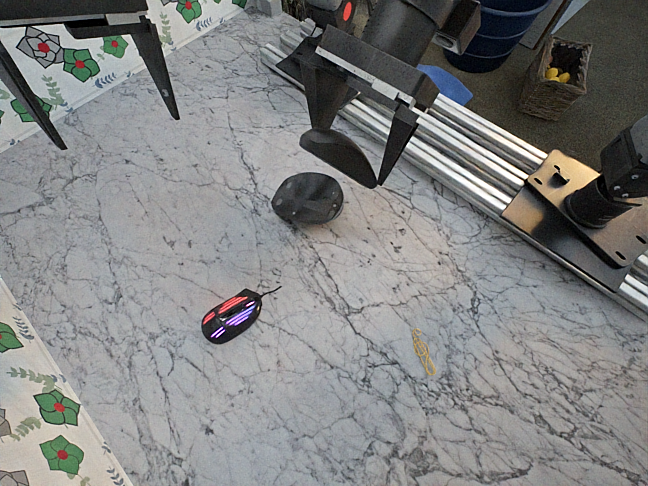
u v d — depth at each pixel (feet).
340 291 1.528
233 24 2.438
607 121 5.900
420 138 1.928
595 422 1.282
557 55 6.026
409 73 0.751
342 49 0.818
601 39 6.908
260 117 2.020
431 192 1.761
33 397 1.161
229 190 1.786
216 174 1.834
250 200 1.755
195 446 1.265
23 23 0.638
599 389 1.332
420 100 0.822
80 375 1.383
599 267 1.438
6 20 0.620
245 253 1.620
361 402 1.324
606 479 1.202
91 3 0.668
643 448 1.242
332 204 1.538
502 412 1.301
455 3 0.902
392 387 1.346
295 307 1.498
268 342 1.432
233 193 1.777
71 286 1.557
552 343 1.413
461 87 6.075
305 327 1.458
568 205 1.518
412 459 1.237
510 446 1.251
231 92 2.120
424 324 1.456
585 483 1.198
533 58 6.675
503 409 1.306
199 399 1.337
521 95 6.134
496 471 1.217
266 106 2.061
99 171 1.855
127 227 1.693
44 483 0.946
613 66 6.536
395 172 1.823
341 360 1.395
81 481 1.050
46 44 1.762
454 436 1.268
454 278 1.548
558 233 1.513
